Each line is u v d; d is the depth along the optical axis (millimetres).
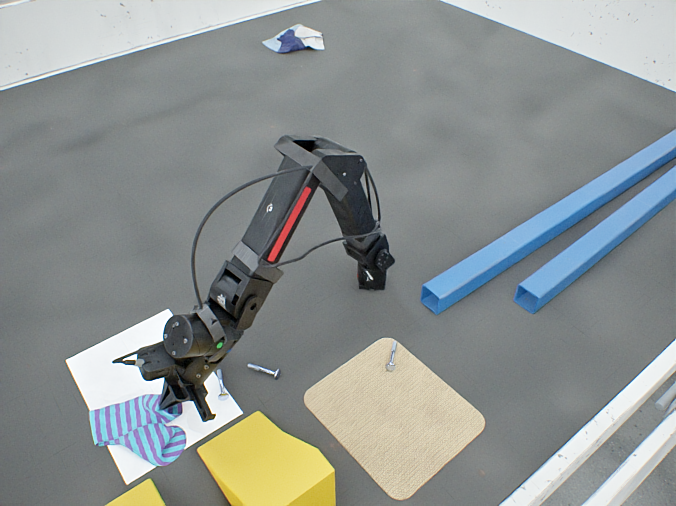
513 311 1107
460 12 2312
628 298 1128
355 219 957
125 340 1065
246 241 826
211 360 840
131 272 1201
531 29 2126
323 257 1228
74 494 845
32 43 1851
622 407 944
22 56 1854
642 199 1287
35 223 1328
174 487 853
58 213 1355
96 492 847
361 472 868
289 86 1830
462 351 1037
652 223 1300
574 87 1809
